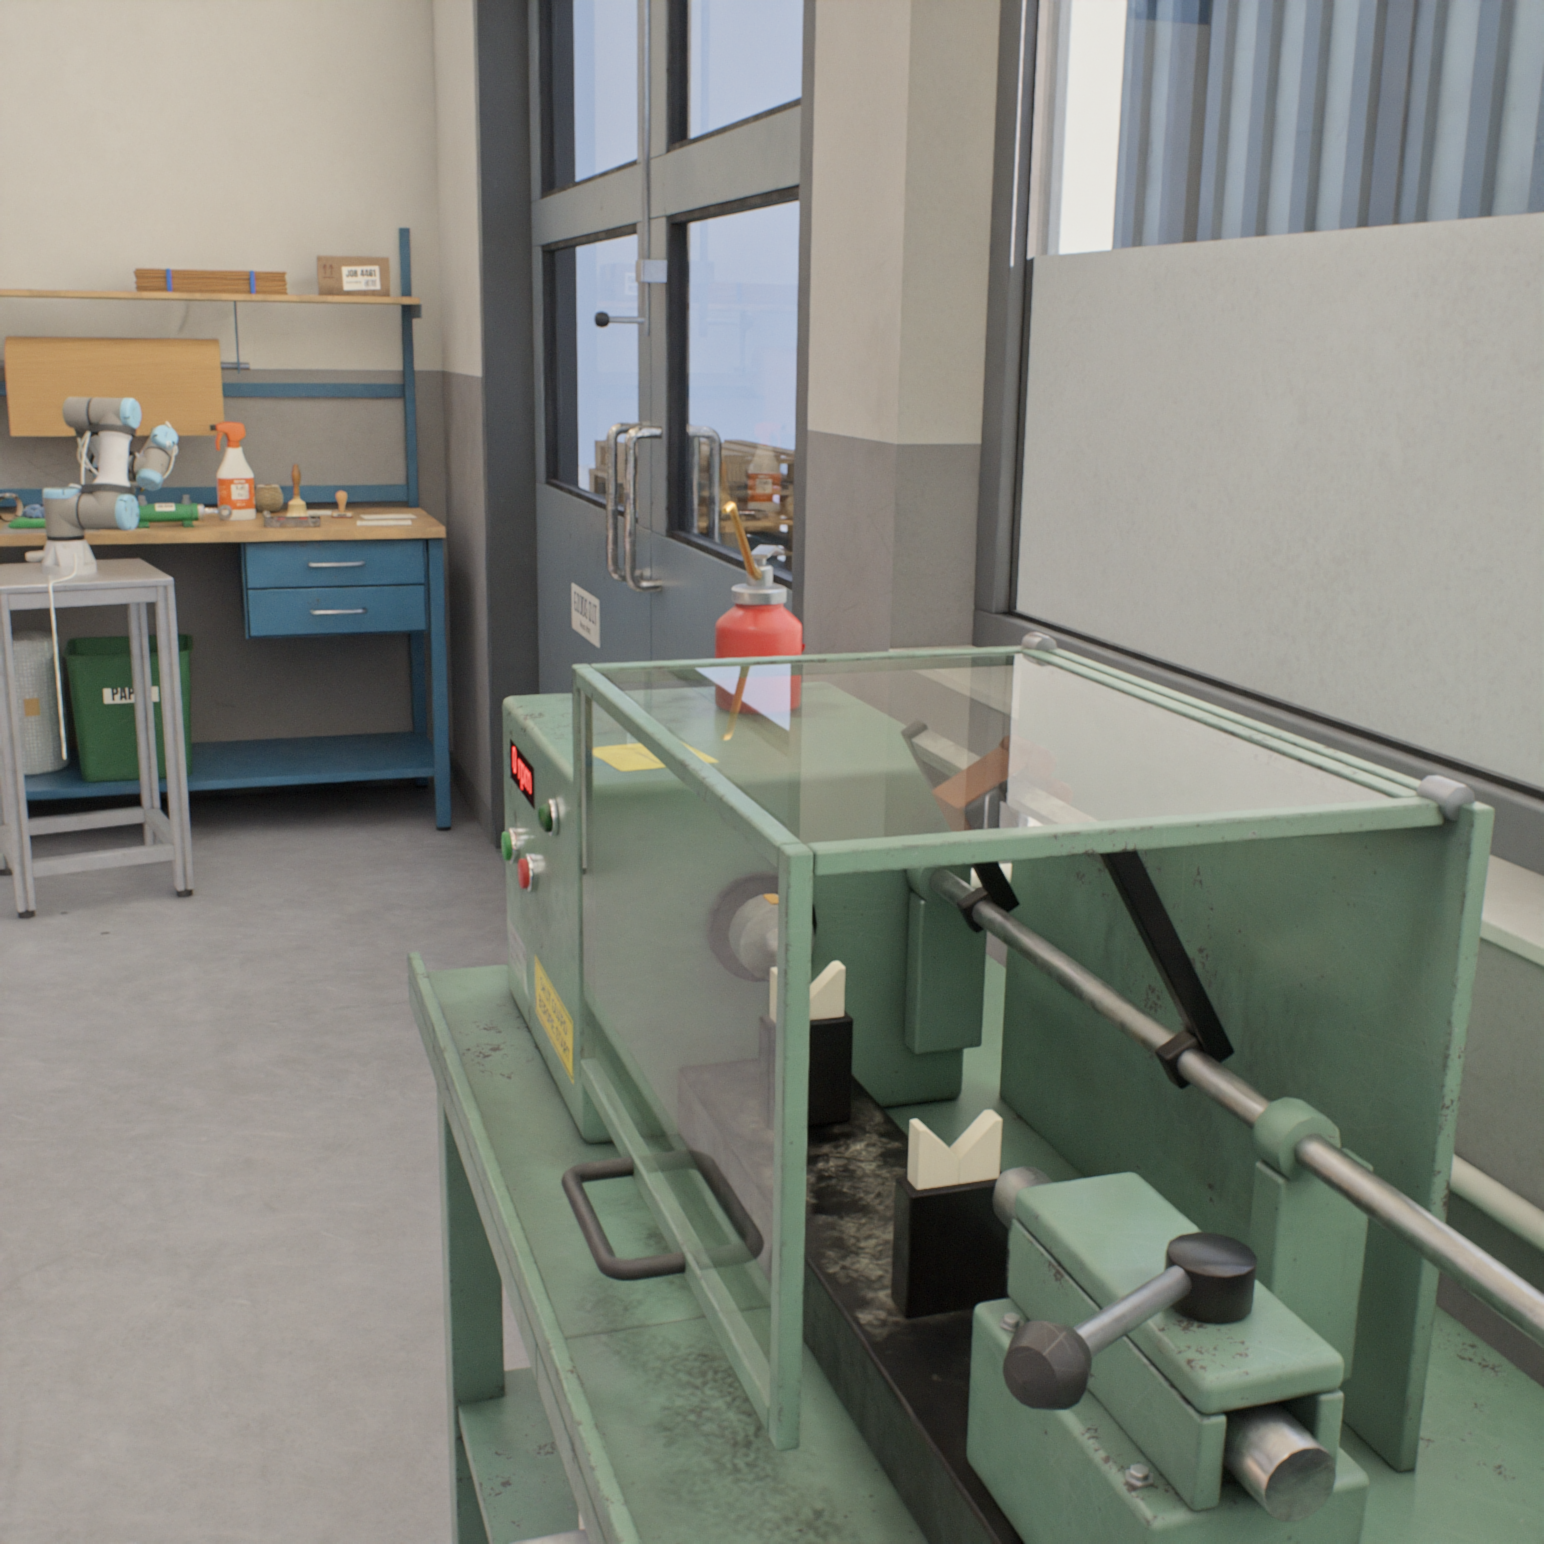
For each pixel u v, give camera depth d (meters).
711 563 3.137
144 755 4.721
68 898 4.443
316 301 4.931
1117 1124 1.188
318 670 5.450
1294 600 1.463
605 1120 1.144
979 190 1.899
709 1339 1.033
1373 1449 0.939
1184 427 1.609
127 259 5.015
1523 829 1.186
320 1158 3.068
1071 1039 1.245
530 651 4.815
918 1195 0.937
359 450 5.333
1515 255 1.197
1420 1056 0.881
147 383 4.888
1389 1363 0.920
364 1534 2.110
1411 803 0.840
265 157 5.062
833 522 2.146
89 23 4.846
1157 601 1.674
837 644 2.159
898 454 1.942
